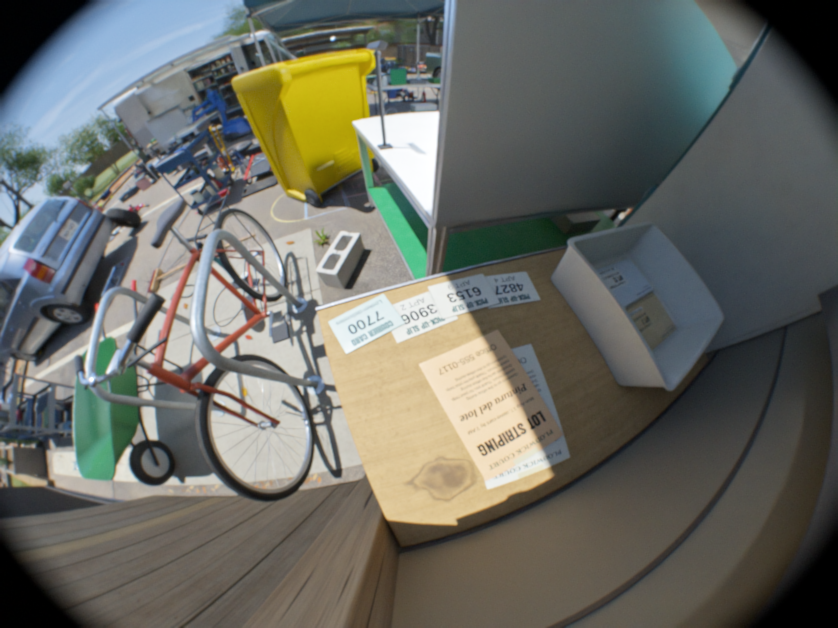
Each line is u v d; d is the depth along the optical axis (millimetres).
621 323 269
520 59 199
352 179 2002
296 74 753
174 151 1335
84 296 1460
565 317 370
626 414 291
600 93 258
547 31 139
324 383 1165
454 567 156
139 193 2669
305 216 1753
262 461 957
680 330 350
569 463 264
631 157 471
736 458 85
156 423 964
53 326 913
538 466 265
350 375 327
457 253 1261
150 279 1513
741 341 267
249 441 1000
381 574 136
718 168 194
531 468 264
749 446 80
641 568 59
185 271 591
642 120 321
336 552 157
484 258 1249
